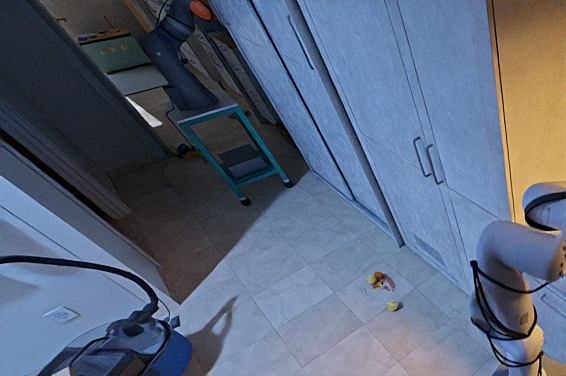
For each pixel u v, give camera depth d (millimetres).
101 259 1972
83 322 2046
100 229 2143
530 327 780
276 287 2461
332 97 1857
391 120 1613
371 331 2218
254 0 1888
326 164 2796
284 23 1795
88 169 2882
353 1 1259
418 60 1201
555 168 1451
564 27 1100
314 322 2267
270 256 2660
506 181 1264
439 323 2251
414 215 2168
